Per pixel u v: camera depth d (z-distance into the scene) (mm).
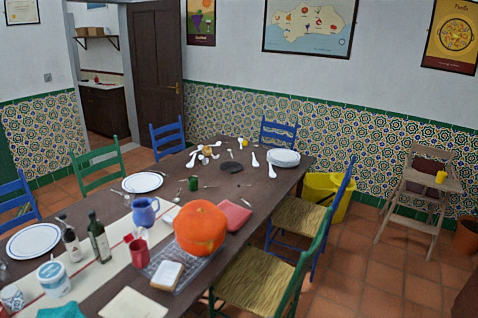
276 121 3164
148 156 3890
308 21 2559
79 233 1291
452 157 2113
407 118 2398
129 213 1457
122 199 1577
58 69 2836
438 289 1877
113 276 1070
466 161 2239
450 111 2187
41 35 2565
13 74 2449
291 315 1678
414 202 2640
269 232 1960
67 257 1142
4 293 868
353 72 2528
